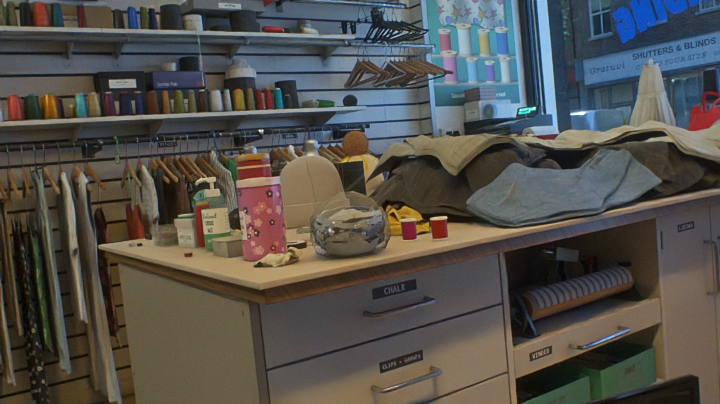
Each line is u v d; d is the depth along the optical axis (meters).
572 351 1.613
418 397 1.340
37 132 2.905
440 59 4.064
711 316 1.988
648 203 1.610
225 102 3.183
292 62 3.626
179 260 1.391
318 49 3.720
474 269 1.428
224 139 3.403
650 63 3.255
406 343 1.323
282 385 1.167
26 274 2.496
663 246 1.841
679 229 1.887
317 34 3.452
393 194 1.720
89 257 2.696
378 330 1.285
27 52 2.895
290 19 3.637
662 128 1.817
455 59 4.133
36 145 2.648
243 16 3.255
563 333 1.594
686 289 1.908
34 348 2.526
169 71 3.103
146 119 2.956
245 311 1.144
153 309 1.644
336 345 1.230
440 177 1.648
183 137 2.992
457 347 1.400
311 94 3.693
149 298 1.664
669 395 1.018
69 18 2.836
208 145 3.354
